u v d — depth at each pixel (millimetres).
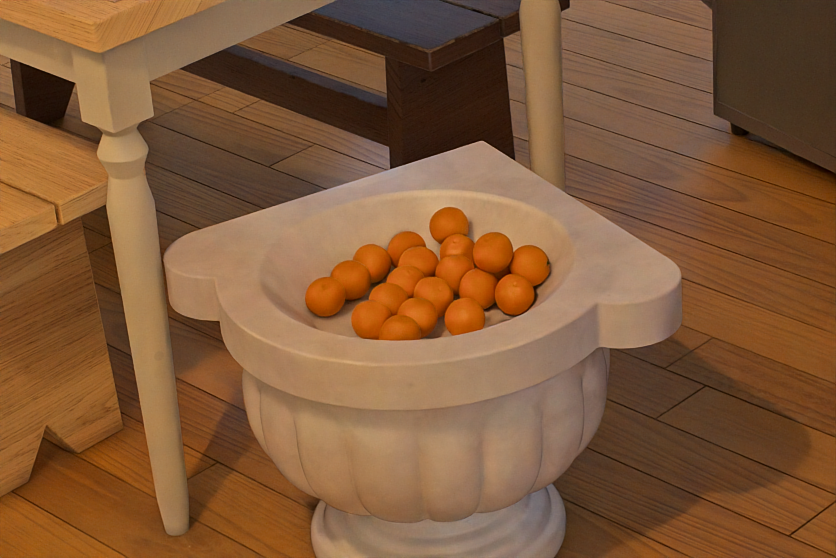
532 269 2928
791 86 3910
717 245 3781
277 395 2870
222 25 2960
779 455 3235
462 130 3680
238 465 3310
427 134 3625
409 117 3586
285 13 3032
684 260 3745
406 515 2870
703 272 3706
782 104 3946
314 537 3093
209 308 2963
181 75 4542
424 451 2805
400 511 2860
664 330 2844
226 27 2966
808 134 3912
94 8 2800
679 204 3917
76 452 3365
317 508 3147
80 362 3317
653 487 3188
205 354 3591
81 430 3356
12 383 3236
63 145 3212
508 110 3742
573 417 2871
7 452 3265
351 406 2762
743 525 3095
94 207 3105
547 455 2880
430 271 2991
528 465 2848
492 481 2847
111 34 2782
